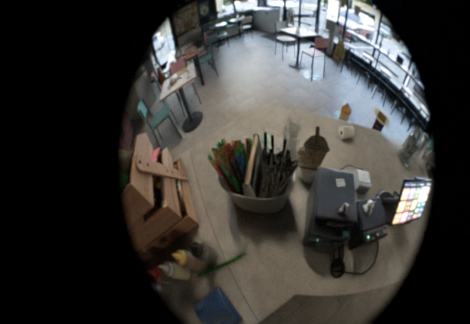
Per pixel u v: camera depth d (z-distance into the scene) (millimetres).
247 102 2379
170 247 480
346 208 345
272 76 2838
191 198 598
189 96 2652
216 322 338
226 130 822
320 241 421
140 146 253
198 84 2892
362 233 408
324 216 368
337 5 2484
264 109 909
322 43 2222
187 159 722
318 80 2791
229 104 2374
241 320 366
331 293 414
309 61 3322
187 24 3680
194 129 2093
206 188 637
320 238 398
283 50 3727
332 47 3524
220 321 345
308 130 814
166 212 335
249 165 429
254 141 475
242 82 2747
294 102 2362
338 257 478
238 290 429
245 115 883
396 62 1910
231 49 4021
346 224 369
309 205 514
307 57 3472
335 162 706
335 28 2963
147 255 400
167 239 454
